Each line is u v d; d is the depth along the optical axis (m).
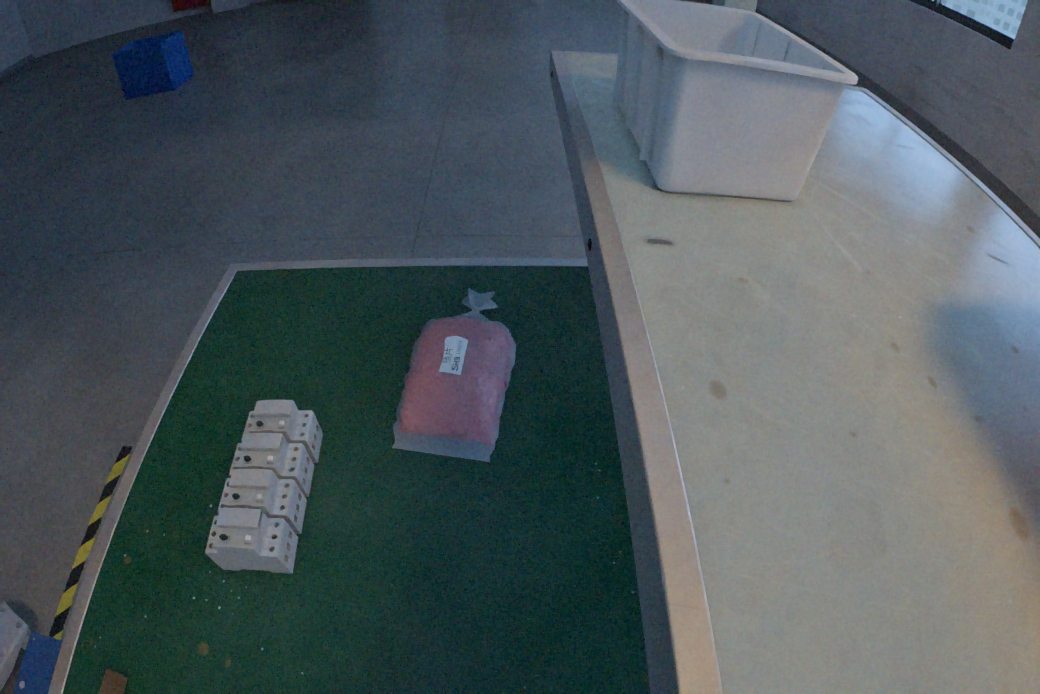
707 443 0.204
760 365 0.233
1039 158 2.404
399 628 0.457
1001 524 0.169
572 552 0.514
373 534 0.524
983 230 0.340
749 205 0.334
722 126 0.298
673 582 0.164
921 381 0.226
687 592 0.161
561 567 0.503
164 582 0.468
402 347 0.709
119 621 0.432
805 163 0.314
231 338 0.718
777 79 0.271
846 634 0.147
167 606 0.451
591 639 0.452
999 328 0.256
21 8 6.264
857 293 0.273
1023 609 0.142
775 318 0.256
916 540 0.169
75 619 0.423
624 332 0.245
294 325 0.737
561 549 0.517
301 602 0.469
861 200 0.353
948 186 0.391
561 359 0.696
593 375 0.678
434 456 0.592
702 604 0.158
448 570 0.500
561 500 0.555
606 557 0.510
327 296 0.781
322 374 0.674
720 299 0.265
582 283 0.805
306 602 0.469
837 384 0.225
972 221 0.349
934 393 0.221
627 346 0.239
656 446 0.202
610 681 0.424
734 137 0.304
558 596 0.482
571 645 0.449
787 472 0.194
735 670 0.143
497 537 0.525
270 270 0.827
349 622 0.459
